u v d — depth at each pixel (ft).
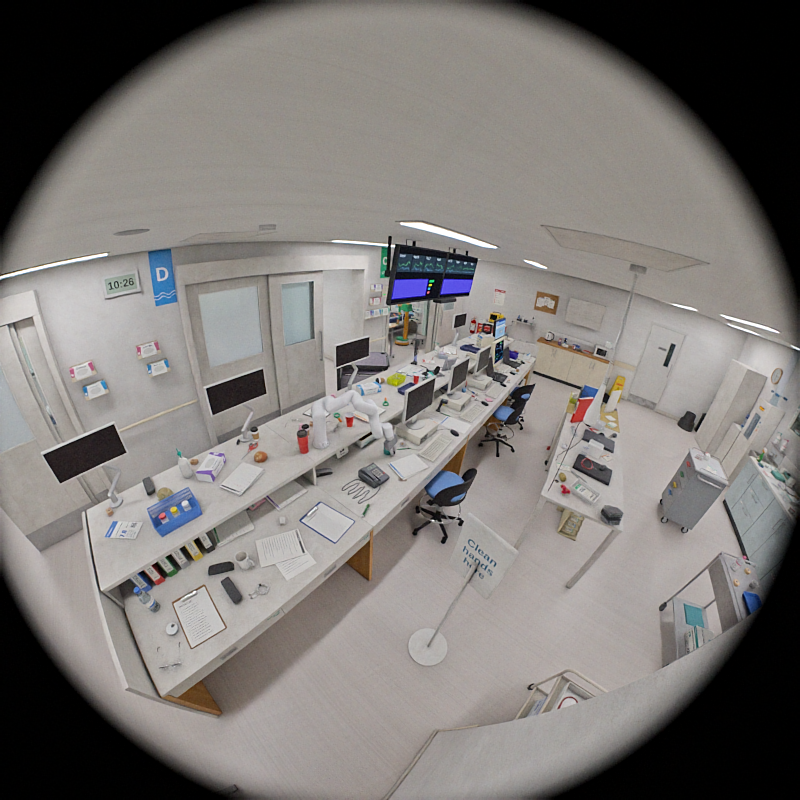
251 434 7.253
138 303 6.998
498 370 14.826
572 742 0.900
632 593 6.288
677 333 15.218
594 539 8.340
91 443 3.776
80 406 6.307
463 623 6.173
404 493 6.940
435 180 1.837
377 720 4.078
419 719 4.114
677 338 15.325
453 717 4.127
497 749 1.548
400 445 8.681
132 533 3.998
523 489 10.735
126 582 3.785
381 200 2.751
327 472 7.314
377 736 3.775
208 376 9.897
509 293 22.894
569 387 20.676
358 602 6.642
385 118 0.915
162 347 8.168
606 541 5.698
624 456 12.757
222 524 5.469
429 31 0.393
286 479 5.938
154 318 7.608
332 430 7.716
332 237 8.950
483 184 1.763
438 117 0.871
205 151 1.076
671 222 1.297
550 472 7.290
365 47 0.467
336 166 1.599
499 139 0.986
